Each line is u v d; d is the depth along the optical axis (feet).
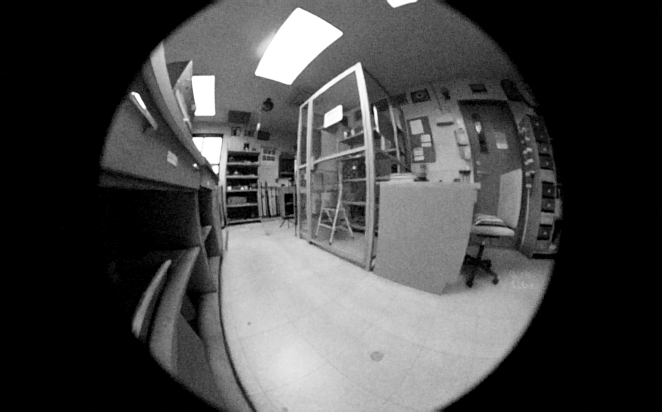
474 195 1.401
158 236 0.870
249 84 4.382
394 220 2.745
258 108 6.929
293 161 12.208
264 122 9.066
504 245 2.027
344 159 7.174
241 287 2.328
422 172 5.166
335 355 1.024
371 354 0.972
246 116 7.517
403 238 2.583
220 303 1.611
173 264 0.731
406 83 4.400
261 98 5.926
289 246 5.211
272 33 1.665
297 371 0.713
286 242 5.651
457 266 1.599
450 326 0.921
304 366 0.812
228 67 2.623
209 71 2.222
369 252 3.271
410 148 5.548
